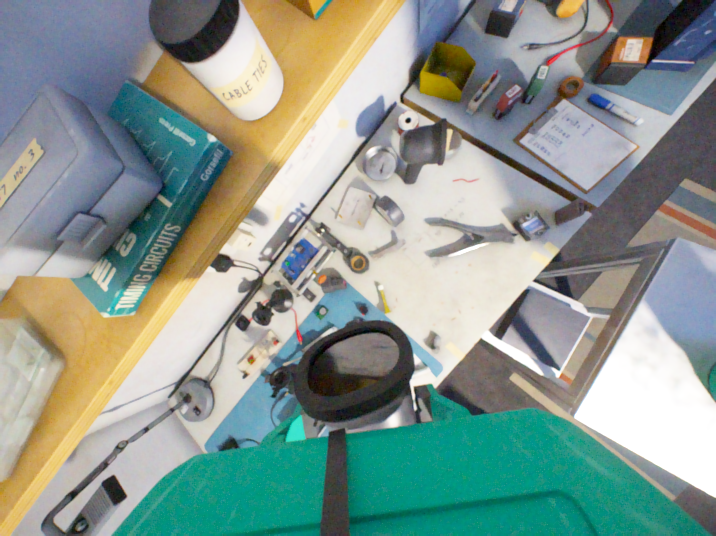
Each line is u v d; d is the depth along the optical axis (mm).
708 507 1049
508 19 537
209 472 98
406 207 598
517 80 560
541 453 85
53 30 196
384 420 131
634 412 439
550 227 518
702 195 1141
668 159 1188
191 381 689
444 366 545
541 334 1038
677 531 54
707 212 1131
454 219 567
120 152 178
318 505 78
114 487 367
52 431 242
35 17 187
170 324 535
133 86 221
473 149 570
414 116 579
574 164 513
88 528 362
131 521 81
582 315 1008
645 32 504
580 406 459
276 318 659
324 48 203
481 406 1293
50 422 244
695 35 426
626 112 491
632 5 516
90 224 180
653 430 430
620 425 442
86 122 170
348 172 644
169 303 227
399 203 603
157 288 225
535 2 565
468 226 558
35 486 250
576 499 69
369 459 93
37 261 179
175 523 79
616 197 1226
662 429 427
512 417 104
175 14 149
